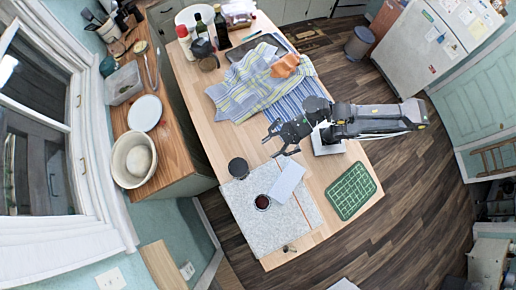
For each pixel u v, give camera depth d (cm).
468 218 138.5
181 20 77.2
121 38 87.7
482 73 82.3
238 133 74.7
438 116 176.2
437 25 81.2
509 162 65.5
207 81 80.7
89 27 66.2
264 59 76.8
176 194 103.3
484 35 40.2
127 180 61.4
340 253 142.2
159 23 122.8
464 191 149.3
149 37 86.1
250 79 75.1
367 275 134.8
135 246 54.0
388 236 143.7
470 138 129.9
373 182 69.3
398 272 132.4
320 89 79.3
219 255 130.4
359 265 138.2
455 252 128.3
